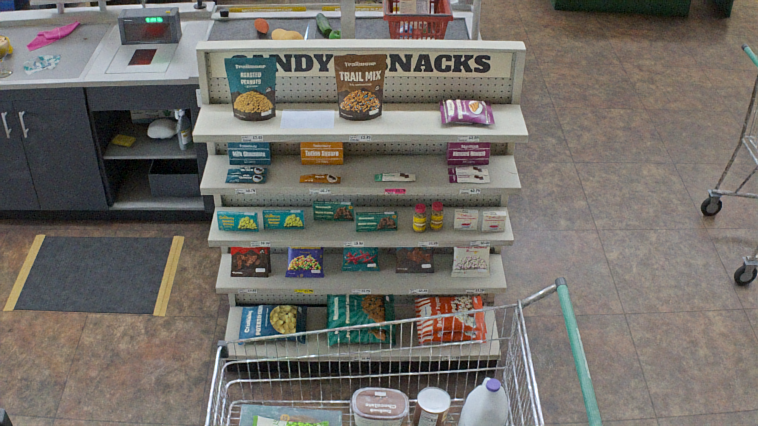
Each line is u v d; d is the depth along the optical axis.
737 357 3.436
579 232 4.134
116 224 4.112
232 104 2.770
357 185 2.867
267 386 3.298
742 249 4.038
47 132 3.732
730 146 4.825
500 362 3.429
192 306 3.656
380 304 3.308
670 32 6.117
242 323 3.368
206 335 3.516
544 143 4.790
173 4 4.170
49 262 3.853
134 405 3.183
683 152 4.754
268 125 2.760
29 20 4.071
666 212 4.280
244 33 3.960
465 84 2.873
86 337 3.471
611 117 5.050
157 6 4.152
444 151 3.041
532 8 6.359
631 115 5.078
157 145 3.952
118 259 3.889
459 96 2.902
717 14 6.467
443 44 2.783
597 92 5.300
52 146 3.781
